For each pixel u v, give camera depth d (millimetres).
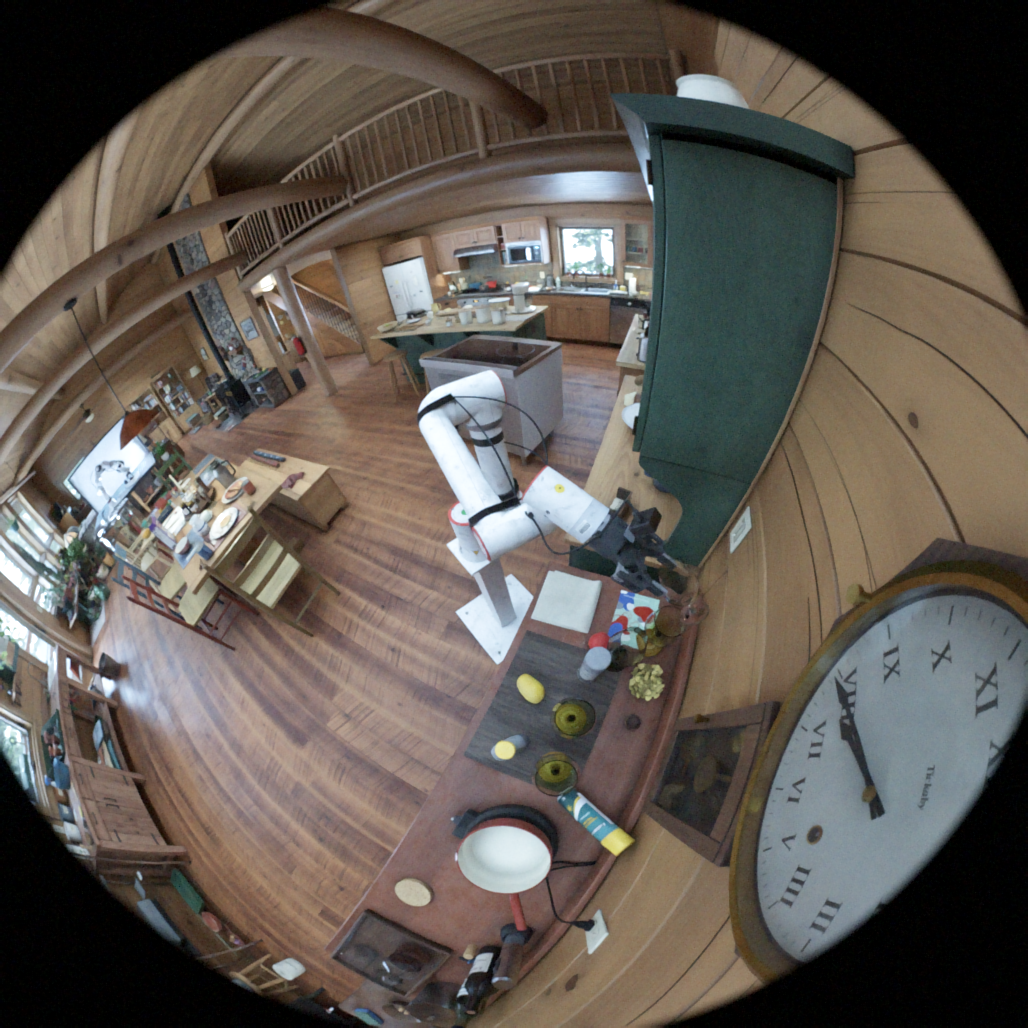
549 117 1771
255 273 2755
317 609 1950
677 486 707
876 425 185
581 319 4083
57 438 1980
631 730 635
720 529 738
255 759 1179
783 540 410
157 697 1349
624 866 313
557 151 1110
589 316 3993
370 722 1417
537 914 290
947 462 76
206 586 1617
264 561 1710
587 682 734
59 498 2302
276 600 1511
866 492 205
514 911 244
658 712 652
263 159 1708
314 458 3260
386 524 2408
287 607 1977
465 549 1105
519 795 559
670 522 1025
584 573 970
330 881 656
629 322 3795
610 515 534
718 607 634
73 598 1574
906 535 130
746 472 577
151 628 1855
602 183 1685
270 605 1479
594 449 2689
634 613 855
